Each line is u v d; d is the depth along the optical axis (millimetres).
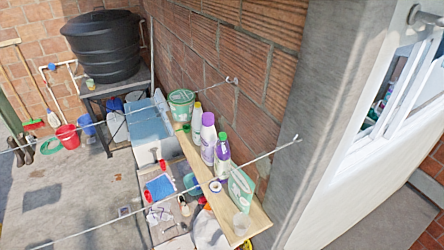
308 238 1130
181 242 1142
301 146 524
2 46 2324
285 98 561
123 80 2415
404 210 1928
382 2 302
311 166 516
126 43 2177
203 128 917
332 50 377
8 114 2768
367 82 440
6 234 1868
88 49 2031
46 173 2546
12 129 2808
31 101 2808
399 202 2011
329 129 448
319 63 414
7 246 1768
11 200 2203
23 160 2699
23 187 2360
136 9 2777
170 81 2012
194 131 1087
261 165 766
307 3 412
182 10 1153
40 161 2718
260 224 772
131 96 3129
